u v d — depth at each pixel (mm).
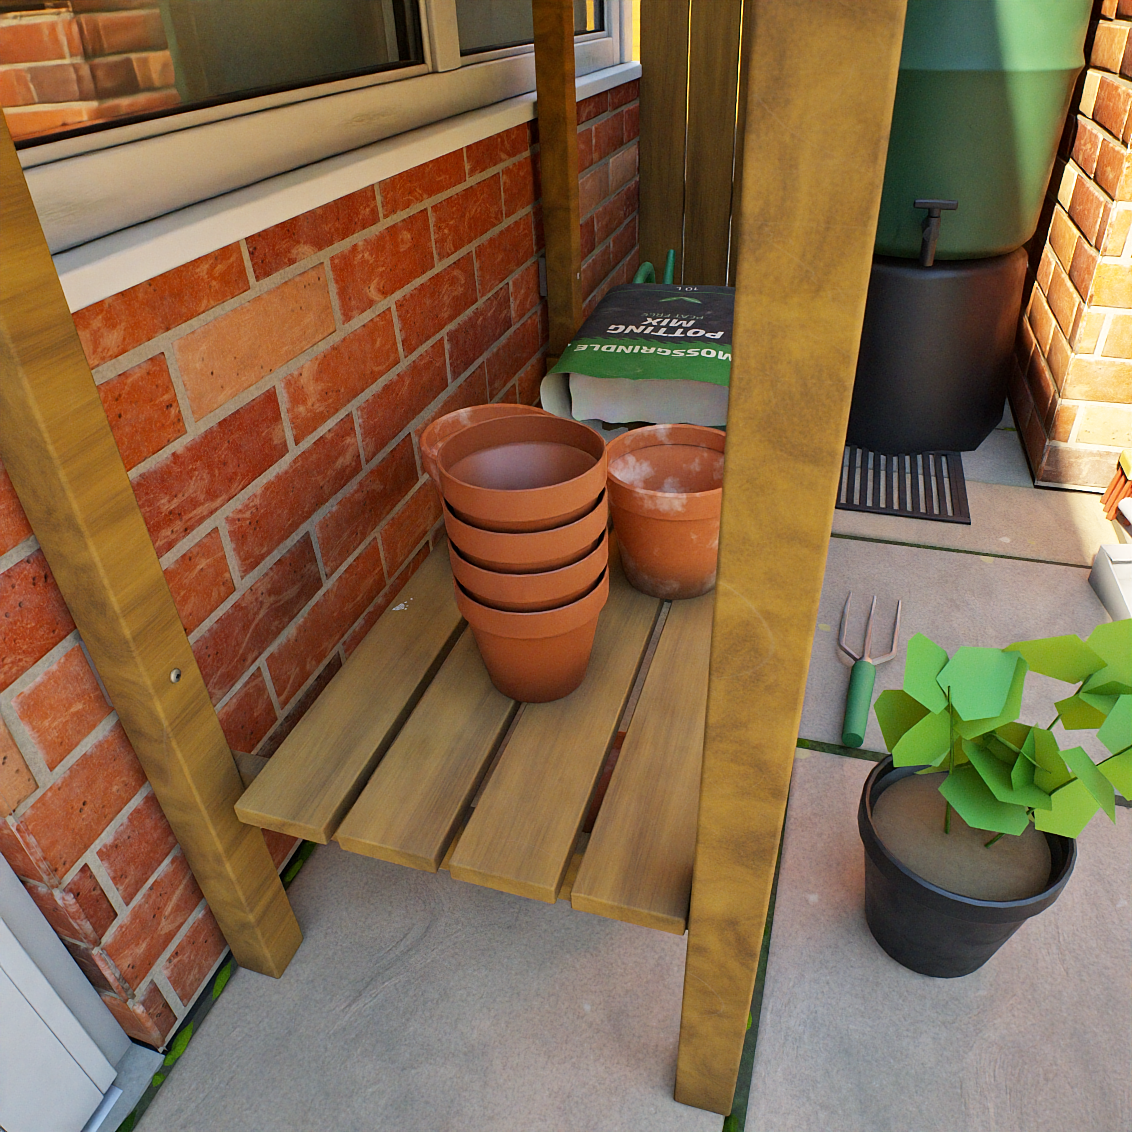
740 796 440
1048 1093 647
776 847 455
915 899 655
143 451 597
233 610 721
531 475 667
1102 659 616
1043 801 622
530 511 561
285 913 751
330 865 860
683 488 833
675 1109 655
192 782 606
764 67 258
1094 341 1271
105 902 616
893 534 1319
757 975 748
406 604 802
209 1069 694
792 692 392
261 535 745
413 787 617
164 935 686
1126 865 815
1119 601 1105
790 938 774
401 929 797
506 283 1207
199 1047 709
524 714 675
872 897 734
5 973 558
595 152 1514
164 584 552
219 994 751
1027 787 633
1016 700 619
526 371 1336
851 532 1329
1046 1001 709
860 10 242
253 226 662
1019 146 1247
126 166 584
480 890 829
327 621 869
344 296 816
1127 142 1131
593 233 1571
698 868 484
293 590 802
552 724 665
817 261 285
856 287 286
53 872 566
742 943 511
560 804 599
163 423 611
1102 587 1153
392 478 961
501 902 817
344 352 829
